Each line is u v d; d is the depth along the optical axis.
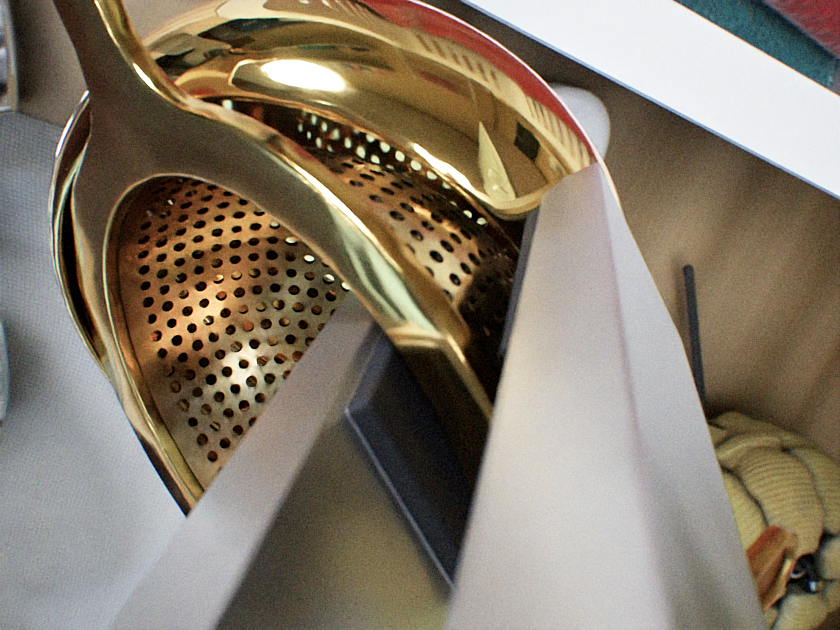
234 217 0.116
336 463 0.069
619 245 0.079
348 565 0.066
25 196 0.352
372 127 0.091
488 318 0.085
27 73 0.342
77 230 0.111
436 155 0.091
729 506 0.075
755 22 0.385
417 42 0.095
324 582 0.062
